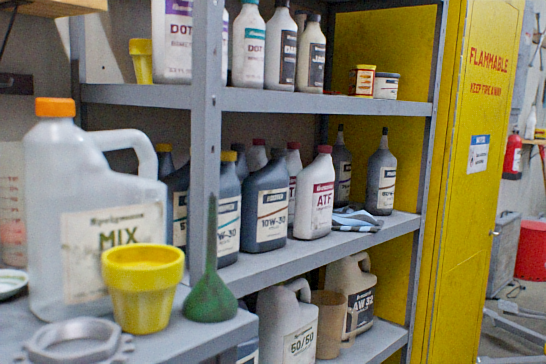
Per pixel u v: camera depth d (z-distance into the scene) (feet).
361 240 4.033
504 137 6.213
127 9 3.605
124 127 3.738
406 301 5.337
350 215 4.380
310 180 3.713
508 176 11.243
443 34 4.616
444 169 4.902
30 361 1.750
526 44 10.137
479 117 5.368
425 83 4.924
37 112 2.005
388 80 4.454
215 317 2.178
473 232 5.848
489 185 6.044
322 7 5.341
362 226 4.324
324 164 3.847
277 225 3.495
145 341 1.993
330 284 4.804
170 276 1.999
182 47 2.981
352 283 4.740
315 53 3.604
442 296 5.360
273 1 4.777
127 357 1.828
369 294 4.979
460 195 5.293
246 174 3.758
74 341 1.965
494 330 9.019
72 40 3.277
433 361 5.449
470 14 4.706
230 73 3.690
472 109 5.159
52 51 3.239
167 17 2.932
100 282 2.144
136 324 2.019
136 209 2.217
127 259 2.202
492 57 5.379
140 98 2.877
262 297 3.856
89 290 2.114
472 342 6.571
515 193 13.050
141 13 3.698
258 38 3.053
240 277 2.955
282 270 3.259
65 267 2.035
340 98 3.468
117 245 2.176
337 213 4.458
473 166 5.464
